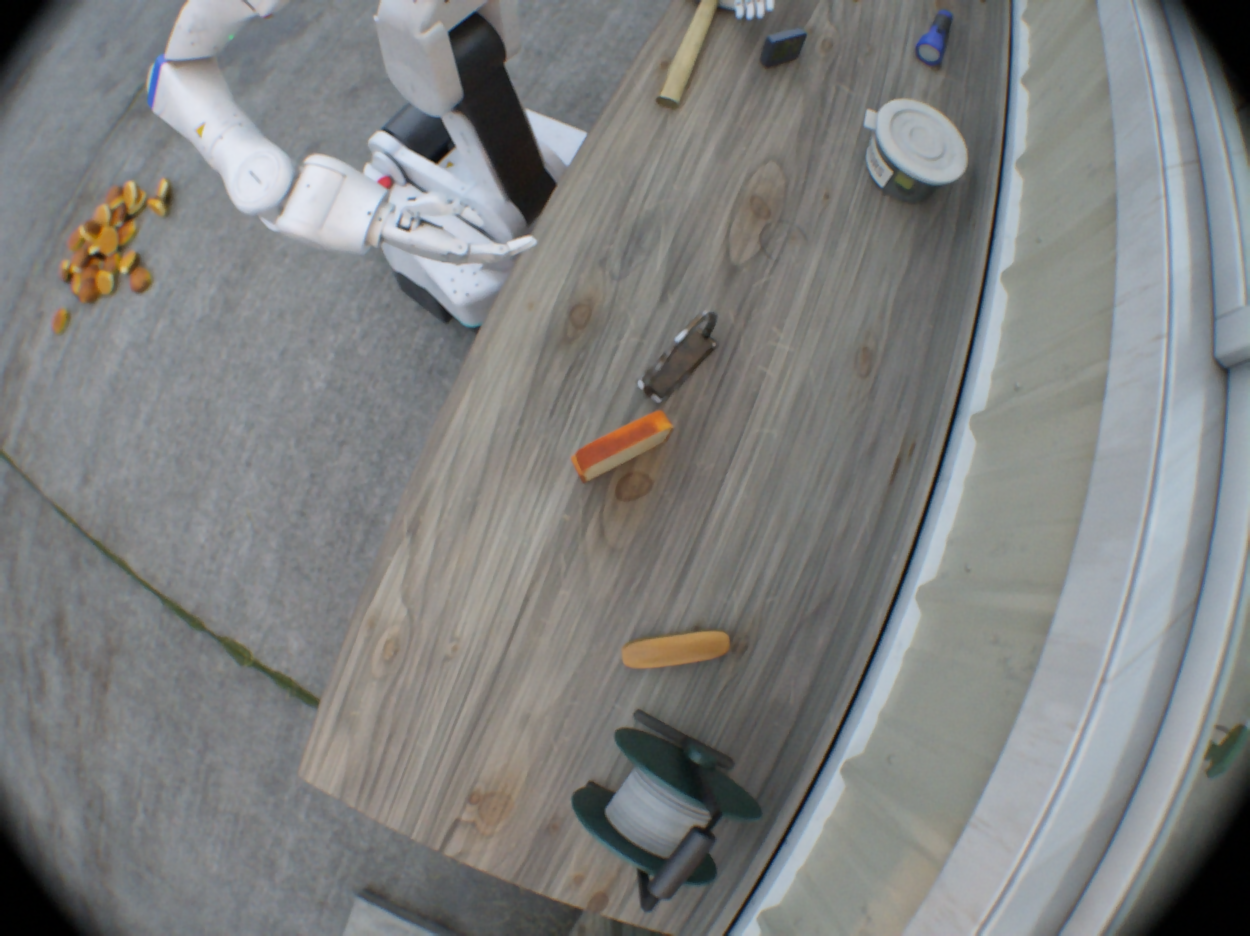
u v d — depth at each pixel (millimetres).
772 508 836
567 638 807
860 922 473
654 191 904
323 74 1912
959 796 456
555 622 810
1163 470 352
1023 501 577
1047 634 448
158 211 1770
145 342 1748
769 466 844
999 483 642
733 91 938
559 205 898
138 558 1639
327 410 1720
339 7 1973
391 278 1782
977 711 500
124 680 1573
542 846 760
